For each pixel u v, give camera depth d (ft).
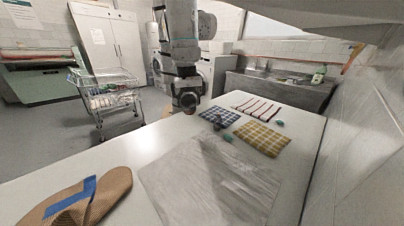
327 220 0.712
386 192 0.458
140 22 11.864
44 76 8.068
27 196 1.190
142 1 11.404
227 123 2.258
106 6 8.828
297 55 5.734
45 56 7.927
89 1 8.269
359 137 0.852
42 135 6.016
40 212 1.075
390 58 1.127
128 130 6.460
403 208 0.383
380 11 0.235
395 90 0.758
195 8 1.201
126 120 7.244
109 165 1.467
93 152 1.627
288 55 5.968
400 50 1.026
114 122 7.042
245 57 7.491
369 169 0.598
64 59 7.833
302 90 4.371
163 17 1.445
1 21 7.488
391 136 0.579
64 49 9.342
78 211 1.008
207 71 6.749
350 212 0.573
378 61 1.416
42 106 8.422
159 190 1.234
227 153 1.663
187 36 1.232
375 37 1.518
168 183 1.295
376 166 0.566
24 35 8.098
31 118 7.203
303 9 0.300
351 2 0.253
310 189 1.264
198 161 1.538
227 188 1.271
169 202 1.148
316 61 5.236
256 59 7.065
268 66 6.720
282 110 2.816
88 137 5.947
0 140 5.712
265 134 2.029
